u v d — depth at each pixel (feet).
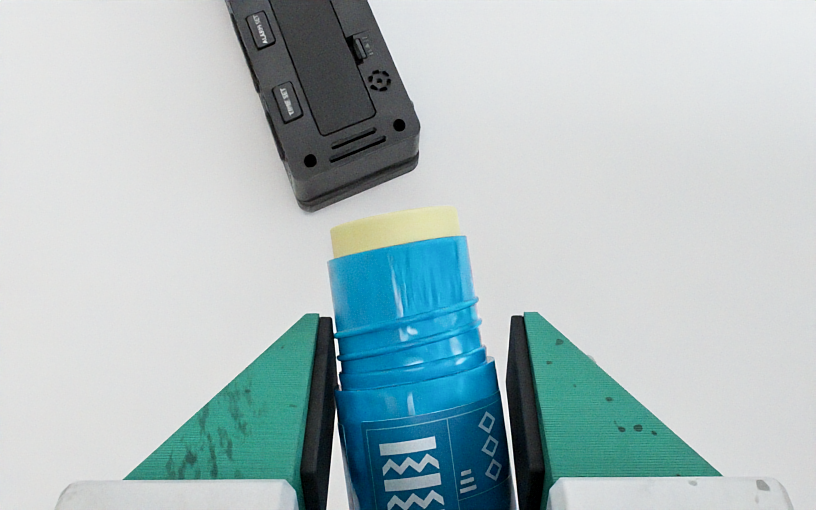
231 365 0.945
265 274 0.988
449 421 0.341
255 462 0.307
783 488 0.286
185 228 1.002
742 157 1.092
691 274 1.026
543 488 0.323
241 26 1.022
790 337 1.004
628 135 1.092
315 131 0.974
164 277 0.978
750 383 0.980
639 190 1.064
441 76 1.106
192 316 0.963
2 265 0.970
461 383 0.346
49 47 1.081
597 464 0.305
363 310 0.352
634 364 0.979
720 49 1.153
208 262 0.989
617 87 1.119
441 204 1.037
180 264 0.985
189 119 1.057
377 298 0.348
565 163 1.071
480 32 1.136
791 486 0.939
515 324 0.378
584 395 0.336
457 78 1.107
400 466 0.340
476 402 0.349
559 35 1.143
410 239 0.352
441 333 0.348
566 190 1.056
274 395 0.337
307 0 1.041
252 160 1.042
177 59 1.088
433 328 0.348
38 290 0.962
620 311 1.002
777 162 1.093
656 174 1.074
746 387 0.978
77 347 0.941
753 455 0.949
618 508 0.277
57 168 1.020
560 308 0.998
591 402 0.332
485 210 1.038
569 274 1.015
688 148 1.091
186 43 1.098
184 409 0.924
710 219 1.055
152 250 0.989
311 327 0.374
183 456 0.310
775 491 0.282
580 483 0.285
